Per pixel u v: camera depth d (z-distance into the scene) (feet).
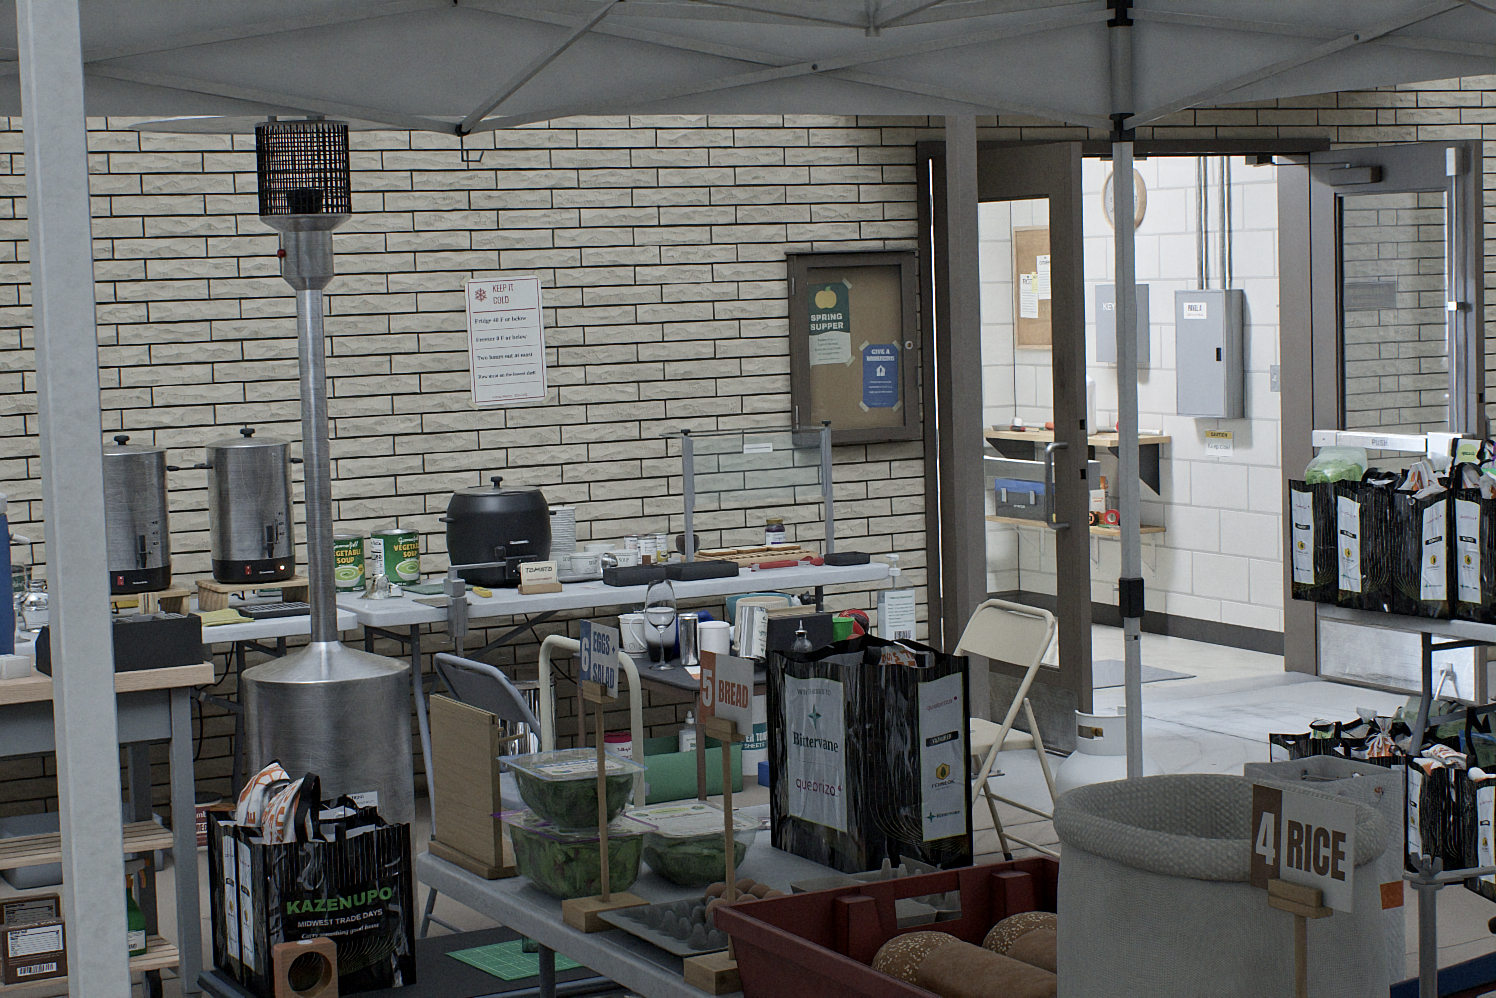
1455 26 15.807
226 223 28.633
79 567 5.411
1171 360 40.078
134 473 26.239
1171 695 34.924
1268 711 33.634
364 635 29.632
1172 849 9.210
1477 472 25.393
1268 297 37.999
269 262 28.877
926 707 14.544
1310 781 11.991
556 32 16.709
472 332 30.010
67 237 5.361
